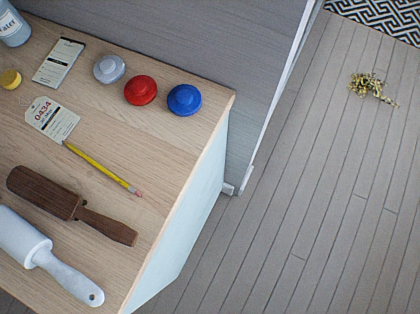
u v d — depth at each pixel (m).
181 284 1.213
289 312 1.167
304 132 1.418
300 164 1.368
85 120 0.465
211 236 1.276
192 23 0.369
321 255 1.237
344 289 1.188
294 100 1.475
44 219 0.416
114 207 0.420
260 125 0.557
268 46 0.344
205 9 0.333
